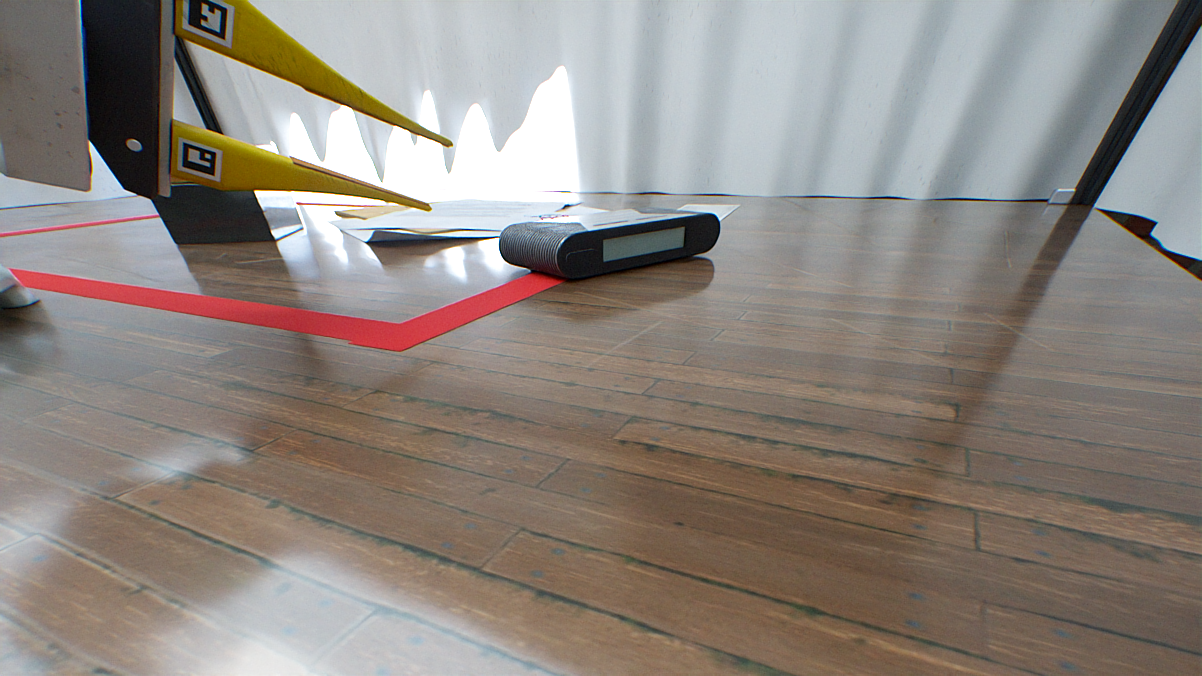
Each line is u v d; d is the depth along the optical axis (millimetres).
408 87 925
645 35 739
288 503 162
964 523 146
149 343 292
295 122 1084
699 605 123
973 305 313
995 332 273
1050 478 163
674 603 124
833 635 115
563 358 258
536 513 154
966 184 711
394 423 205
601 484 166
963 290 340
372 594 129
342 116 1030
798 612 121
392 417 209
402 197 337
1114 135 595
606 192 1000
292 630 120
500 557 139
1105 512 148
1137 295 321
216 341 292
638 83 776
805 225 566
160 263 481
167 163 280
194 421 210
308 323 315
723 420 200
